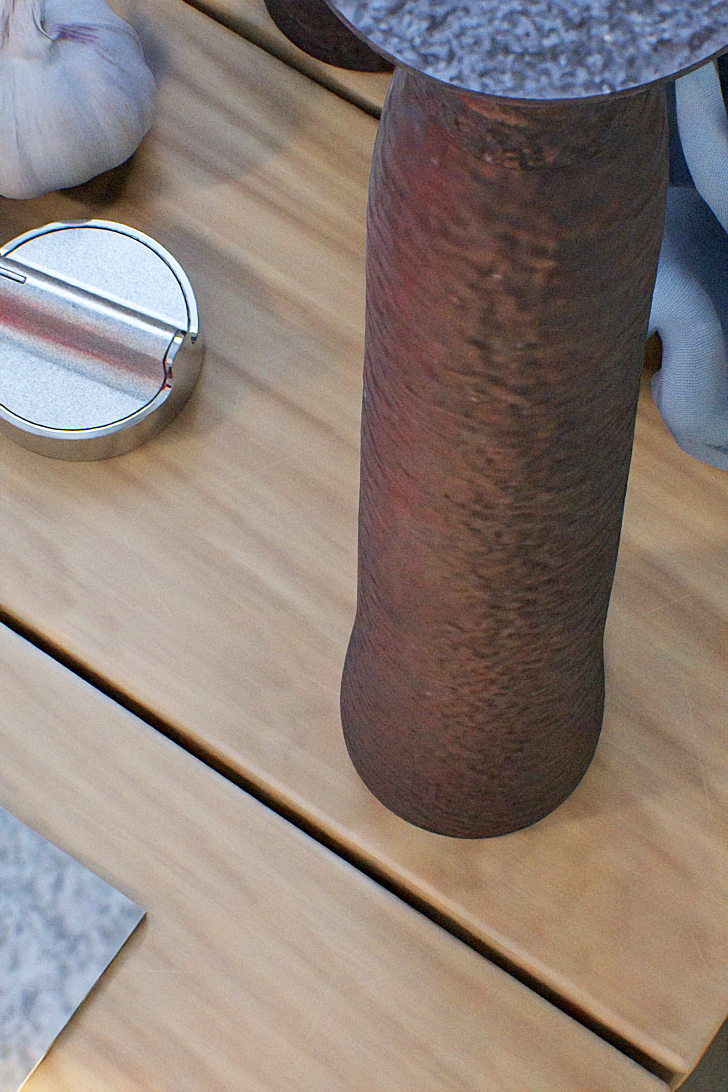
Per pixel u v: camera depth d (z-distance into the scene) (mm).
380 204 288
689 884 501
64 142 526
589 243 276
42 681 518
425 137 268
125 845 505
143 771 510
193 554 527
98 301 519
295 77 569
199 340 534
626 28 226
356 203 557
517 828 501
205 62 571
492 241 274
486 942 501
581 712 462
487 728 439
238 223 556
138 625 522
